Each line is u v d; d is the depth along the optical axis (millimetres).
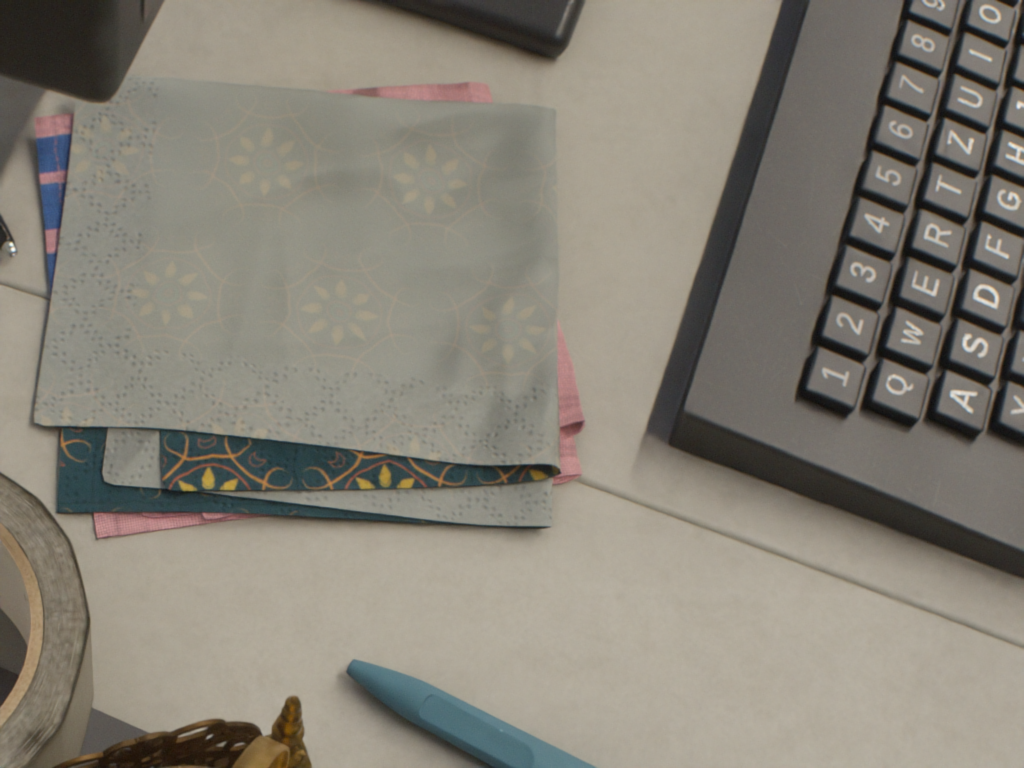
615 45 655
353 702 575
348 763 570
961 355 596
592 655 583
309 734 572
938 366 600
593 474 602
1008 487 589
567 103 646
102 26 476
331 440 593
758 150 643
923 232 609
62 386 601
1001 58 635
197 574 587
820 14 639
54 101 639
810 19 638
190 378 598
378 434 594
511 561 591
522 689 578
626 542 595
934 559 597
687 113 647
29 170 630
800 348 597
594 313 620
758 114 648
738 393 590
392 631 583
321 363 601
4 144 633
